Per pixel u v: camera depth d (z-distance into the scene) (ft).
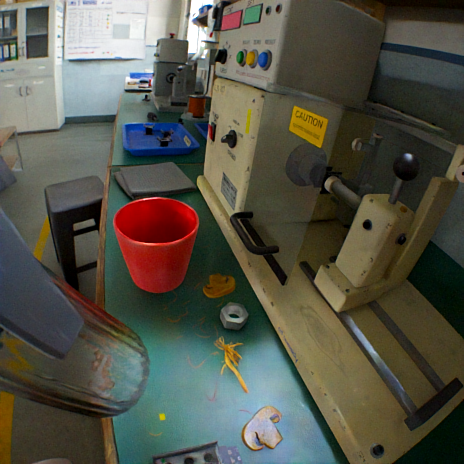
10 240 0.257
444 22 1.467
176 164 2.425
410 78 1.924
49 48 8.518
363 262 0.956
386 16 1.960
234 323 1.035
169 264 1.031
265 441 0.681
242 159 1.319
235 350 0.979
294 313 1.055
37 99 9.497
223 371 0.898
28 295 0.265
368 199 0.916
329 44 1.029
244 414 0.772
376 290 1.056
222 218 1.587
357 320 1.055
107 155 8.786
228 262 1.400
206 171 1.921
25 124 9.848
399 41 1.920
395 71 2.051
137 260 1.003
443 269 1.613
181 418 0.733
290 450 0.681
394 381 0.789
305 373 0.872
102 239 1.396
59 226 3.132
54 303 0.296
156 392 0.792
